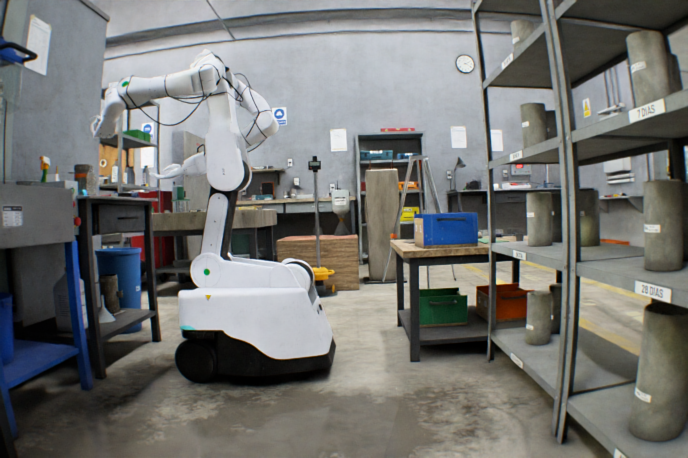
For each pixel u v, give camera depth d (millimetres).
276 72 6528
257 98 2185
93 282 1793
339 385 1801
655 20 1058
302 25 6508
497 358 1988
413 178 6473
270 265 2102
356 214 6505
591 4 1035
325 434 1357
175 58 6582
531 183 6410
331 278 4100
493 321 1968
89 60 2665
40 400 1455
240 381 1852
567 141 1137
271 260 4701
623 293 3033
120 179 3920
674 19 1021
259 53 6534
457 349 2188
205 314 1781
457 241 2077
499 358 1985
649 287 760
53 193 1499
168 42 6584
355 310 3256
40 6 2037
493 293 1967
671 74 958
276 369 1776
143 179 4690
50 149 2282
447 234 2077
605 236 5620
